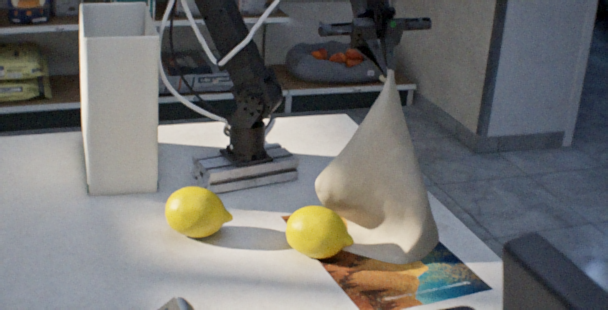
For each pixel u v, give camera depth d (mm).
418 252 1220
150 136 1324
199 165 1397
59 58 4226
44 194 1331
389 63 1178
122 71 1268
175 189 1386
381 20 1195
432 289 1153
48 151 1489
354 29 1185
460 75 4146
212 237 1246
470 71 4052
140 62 1271
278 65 4661
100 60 1251
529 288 509
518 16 3811
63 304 1050
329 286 1144
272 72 1385
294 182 1445
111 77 1267
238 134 1384
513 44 3864
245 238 1251
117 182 1341
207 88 4120
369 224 1272
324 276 1167
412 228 1219
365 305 1105
